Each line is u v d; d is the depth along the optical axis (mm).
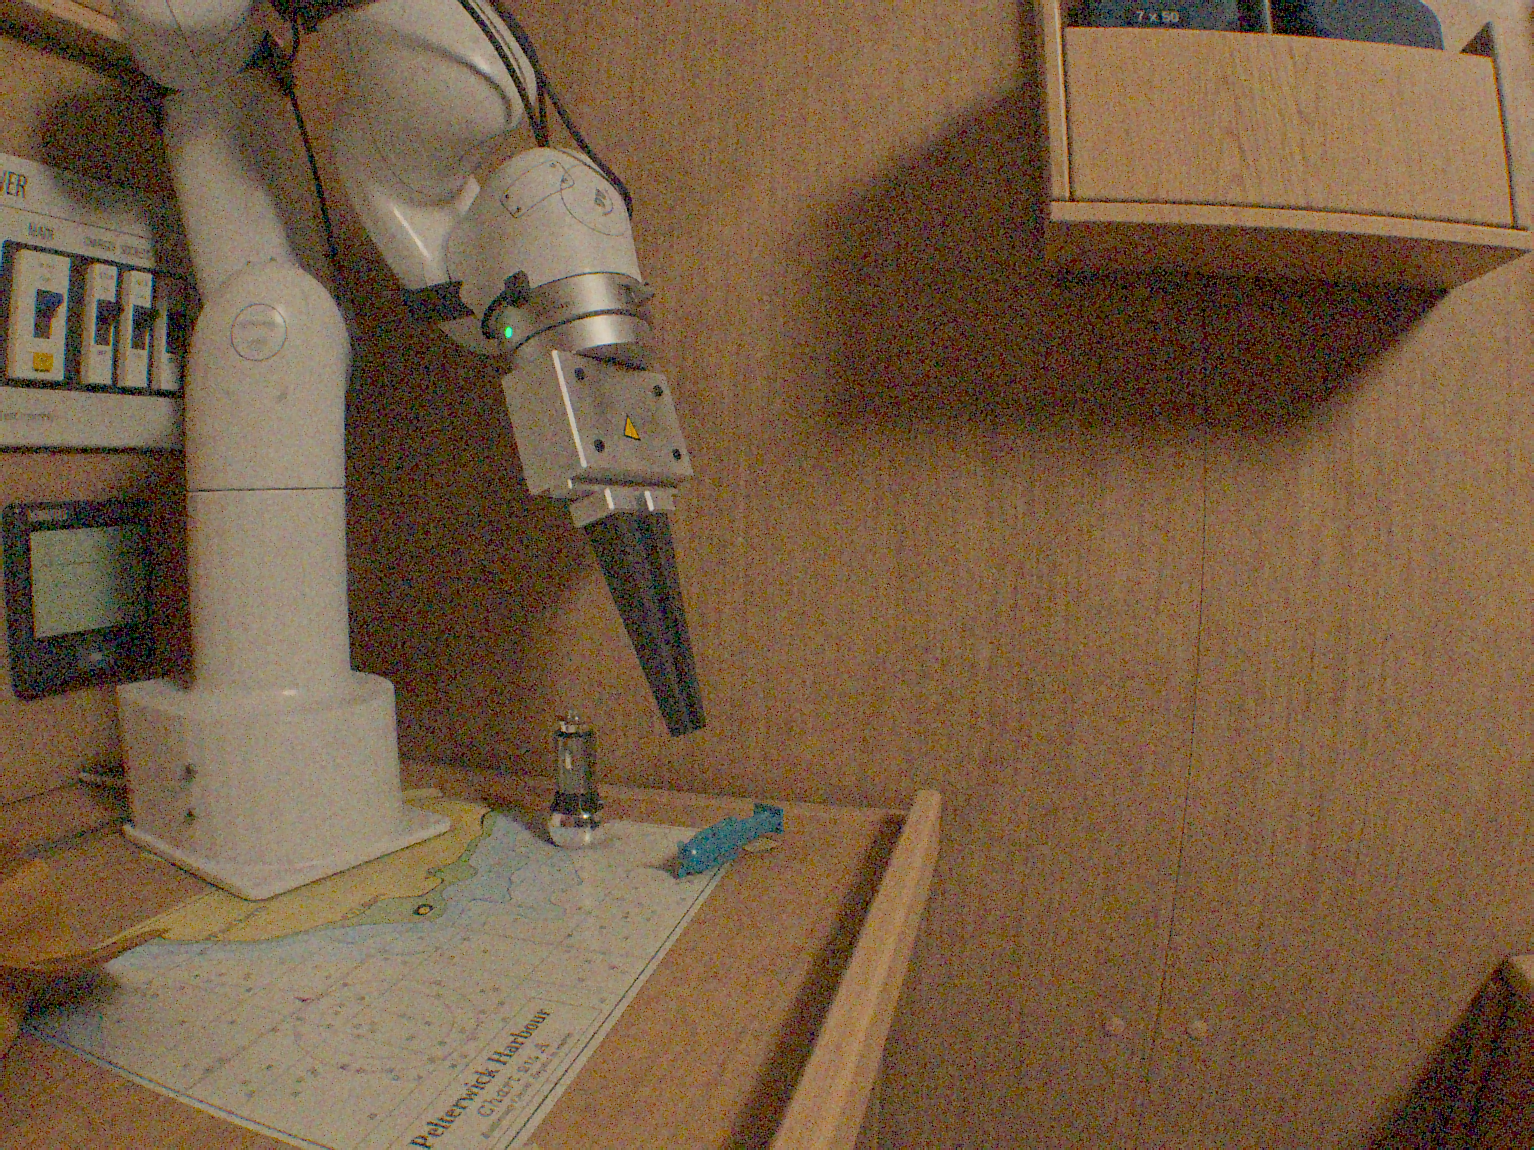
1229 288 476
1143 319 489
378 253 595
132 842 423
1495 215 352
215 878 384
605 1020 307
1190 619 496
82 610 495
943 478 522
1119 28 387
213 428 399
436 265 483
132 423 534
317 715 409
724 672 559
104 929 328
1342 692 478
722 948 366
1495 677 454
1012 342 507
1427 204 360
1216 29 397
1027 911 528
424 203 484
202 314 403
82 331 488
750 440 545
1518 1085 414
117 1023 263
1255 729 491
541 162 450
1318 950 488
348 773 422
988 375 511
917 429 523
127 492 544
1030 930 528
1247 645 489
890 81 510
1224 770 496
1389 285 452
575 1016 308
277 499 411
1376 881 478
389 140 440
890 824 513
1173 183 388
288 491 414
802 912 401
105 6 440
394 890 403
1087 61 391
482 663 597
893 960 327
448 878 422
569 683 583
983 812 530
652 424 486
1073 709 514
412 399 595
